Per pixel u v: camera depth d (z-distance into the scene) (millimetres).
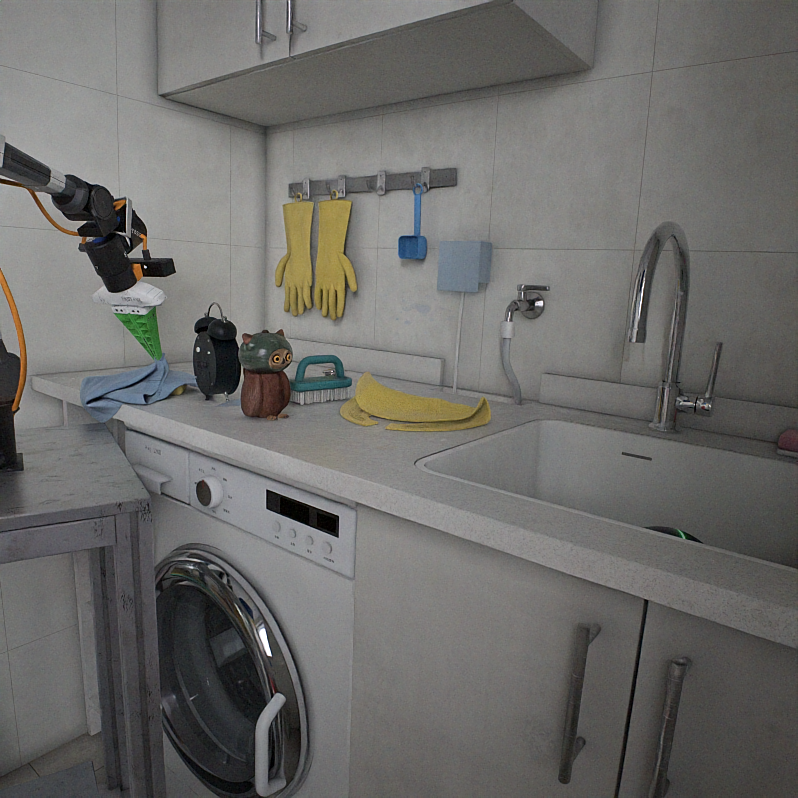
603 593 570
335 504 813
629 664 562
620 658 567
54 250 1242
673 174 1014
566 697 608
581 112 1095
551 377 1178
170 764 1213
